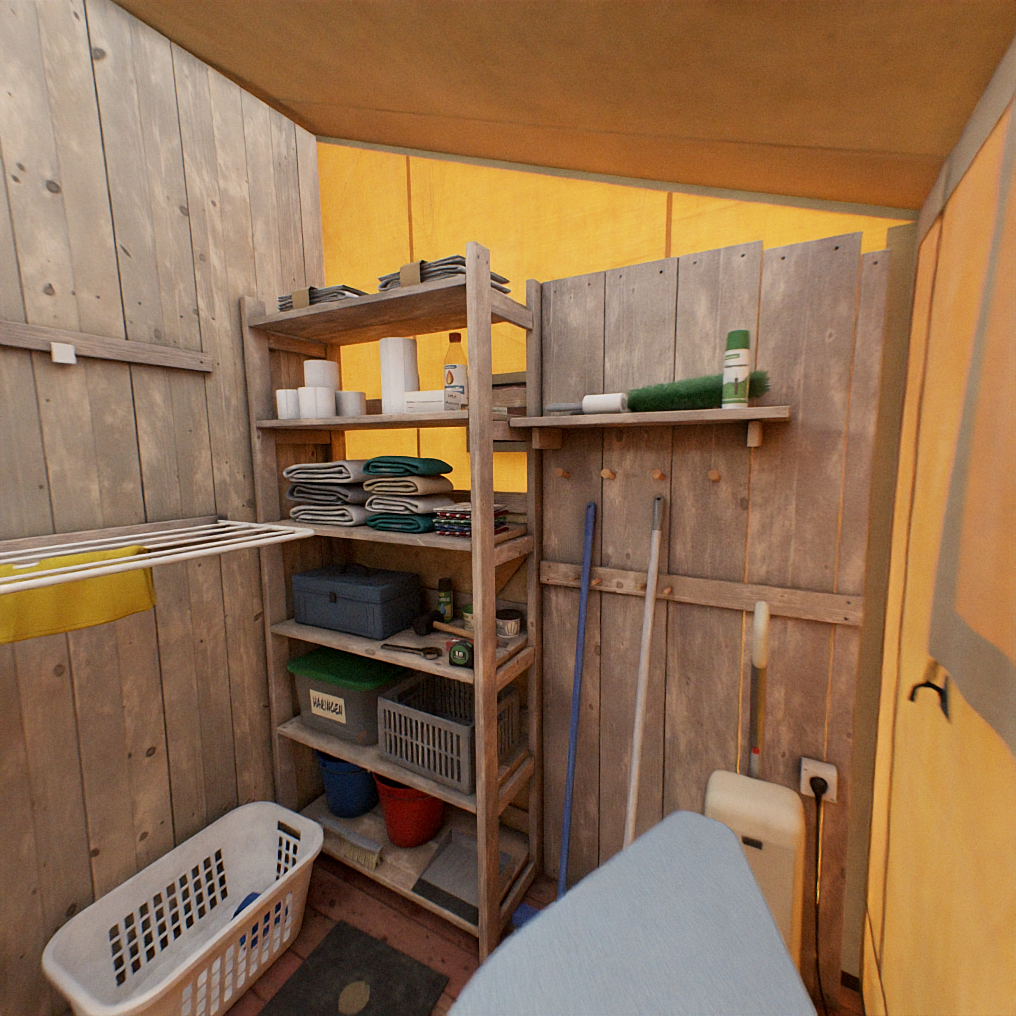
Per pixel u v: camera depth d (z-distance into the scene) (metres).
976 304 0.716
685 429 1.337
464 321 1.571
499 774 1.512
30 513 1.222
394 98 1.380
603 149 1.293
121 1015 1.092
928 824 0.809
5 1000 1.246
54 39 1.230
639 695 1.297
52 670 1.274
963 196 0.818
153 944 1.437
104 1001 1.335
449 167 1.685
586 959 0.565
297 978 1.403
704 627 1.370
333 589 1.659
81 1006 1.107
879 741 1.220
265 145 1.692
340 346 2.018
